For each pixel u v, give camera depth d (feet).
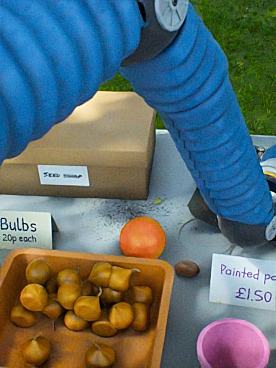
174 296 2.932
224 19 10.904
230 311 2.846
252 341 2.460
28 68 1.142
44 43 1.172
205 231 3.285
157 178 3.672
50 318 2.788
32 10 1.182
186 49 1.639
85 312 2.640
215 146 2.021
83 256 2.922
